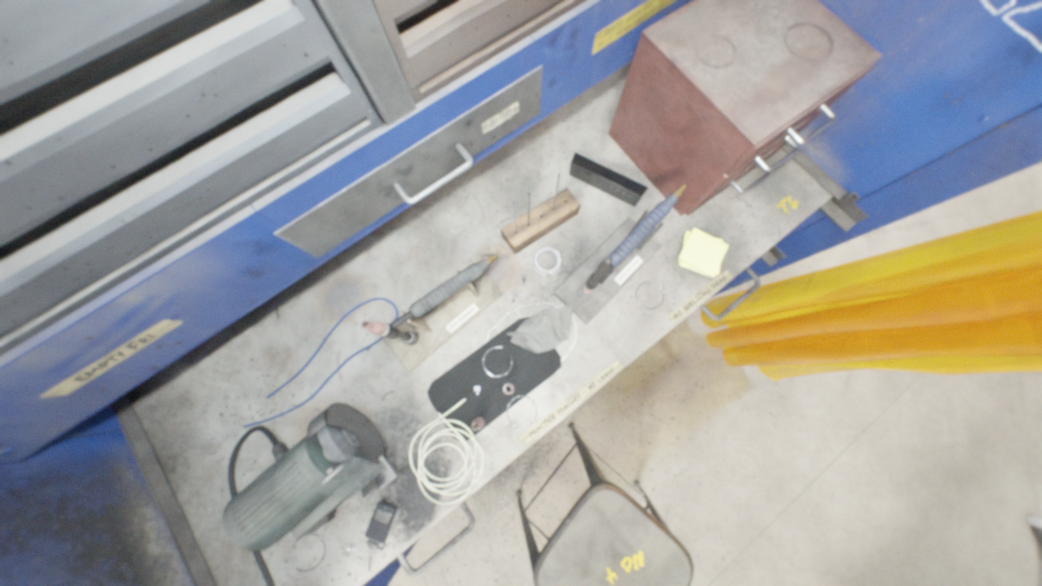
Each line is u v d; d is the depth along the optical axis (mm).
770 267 973
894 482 1401
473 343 629
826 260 1628
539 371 613
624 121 665
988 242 1651
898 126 566
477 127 485
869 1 507
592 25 471
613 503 837
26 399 380
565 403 604
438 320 629
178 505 556
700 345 1532
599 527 826
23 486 443
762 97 483
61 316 346
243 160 336
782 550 1343
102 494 505
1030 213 1687
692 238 659
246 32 264
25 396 376
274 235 415
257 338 630
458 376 611
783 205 696
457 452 585
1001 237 1657
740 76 491
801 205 696
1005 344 1535
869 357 1520
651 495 1389
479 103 454
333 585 539
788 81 489
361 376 615
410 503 566
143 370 459
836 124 636
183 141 294
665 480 1402
